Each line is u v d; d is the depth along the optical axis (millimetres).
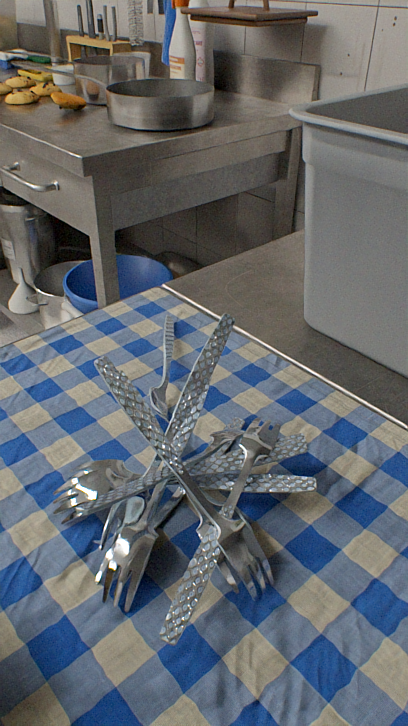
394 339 464
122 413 438
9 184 1422
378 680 275
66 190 1198
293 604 308
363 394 461
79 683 273
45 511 359
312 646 289
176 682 274
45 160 1218
